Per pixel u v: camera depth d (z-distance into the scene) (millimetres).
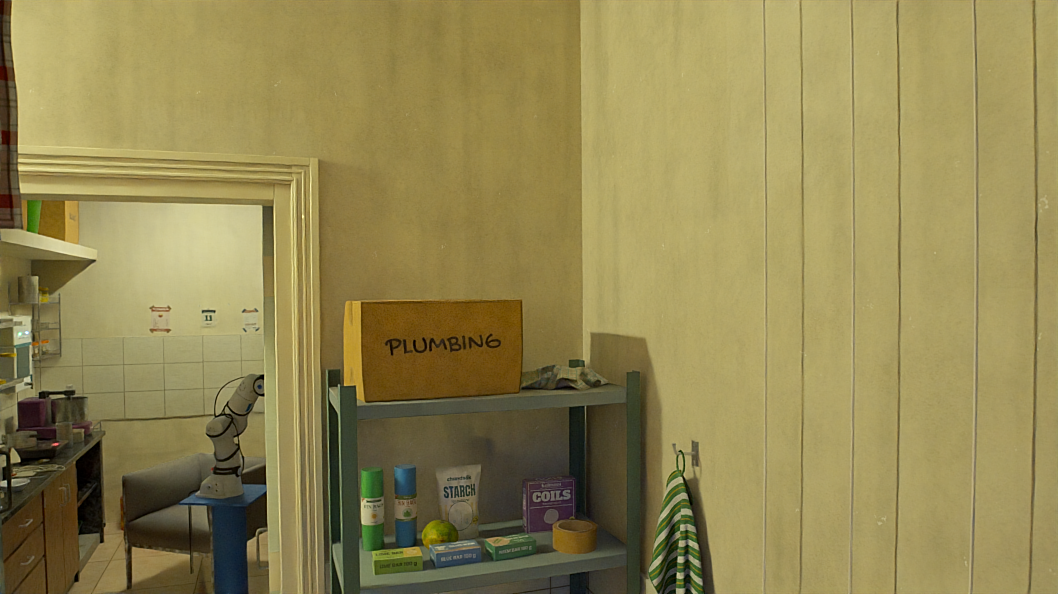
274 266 1693
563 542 1580
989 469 823
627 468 1568
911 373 927
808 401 1109
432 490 1777
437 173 1766
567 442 1895
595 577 1825
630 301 1652
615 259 1720
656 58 1524
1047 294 757
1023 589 783
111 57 1523
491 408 1467
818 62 1075
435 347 1456
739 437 1275
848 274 1028
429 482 1774
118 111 1530
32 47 1472
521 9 1830
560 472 1890
